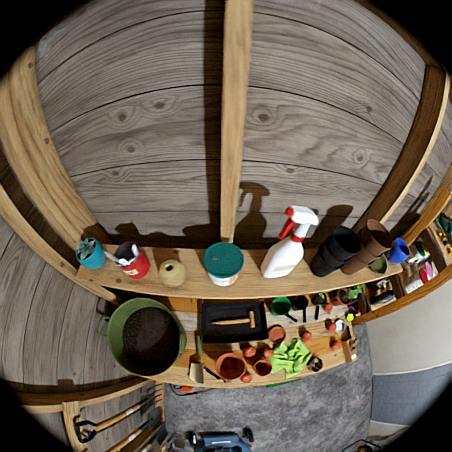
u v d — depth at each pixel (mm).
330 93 217
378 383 665
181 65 191
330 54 140
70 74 118
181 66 193
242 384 581
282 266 401
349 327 748
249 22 87
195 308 877
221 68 203
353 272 439
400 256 414
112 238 642
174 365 636
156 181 419
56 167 291
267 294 434
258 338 746
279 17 93
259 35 138
